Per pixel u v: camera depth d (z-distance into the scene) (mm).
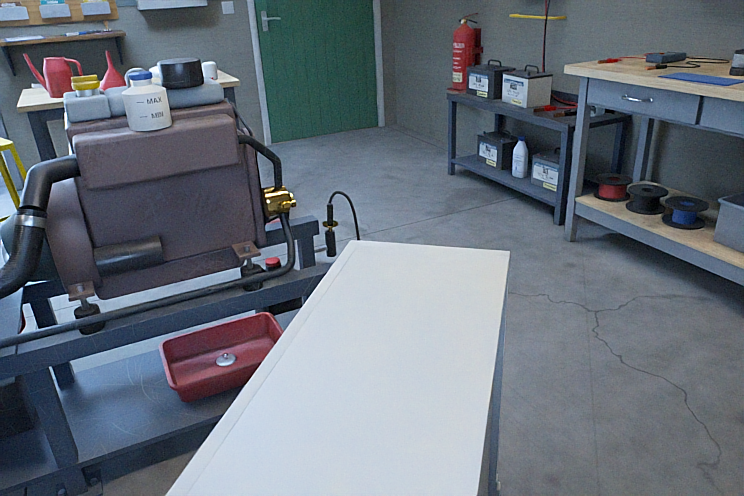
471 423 748
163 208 1536
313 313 1013
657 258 2769
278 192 1632
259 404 802
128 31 4235
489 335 926
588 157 3446
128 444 1642
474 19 4110
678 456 1660
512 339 2222
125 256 1467
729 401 1855
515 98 3433
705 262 2313
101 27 4150
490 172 3685
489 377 831
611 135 3255
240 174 1597
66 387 1892
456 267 1144
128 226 1513
